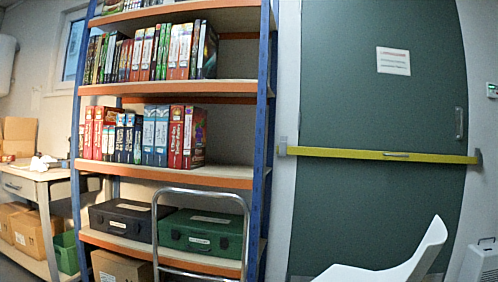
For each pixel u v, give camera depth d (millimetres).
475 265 1104
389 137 1431
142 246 1270
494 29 1227
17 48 1970
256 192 1118
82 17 1897
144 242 1313
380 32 1421
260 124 1110
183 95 1585
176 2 1177
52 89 1975
